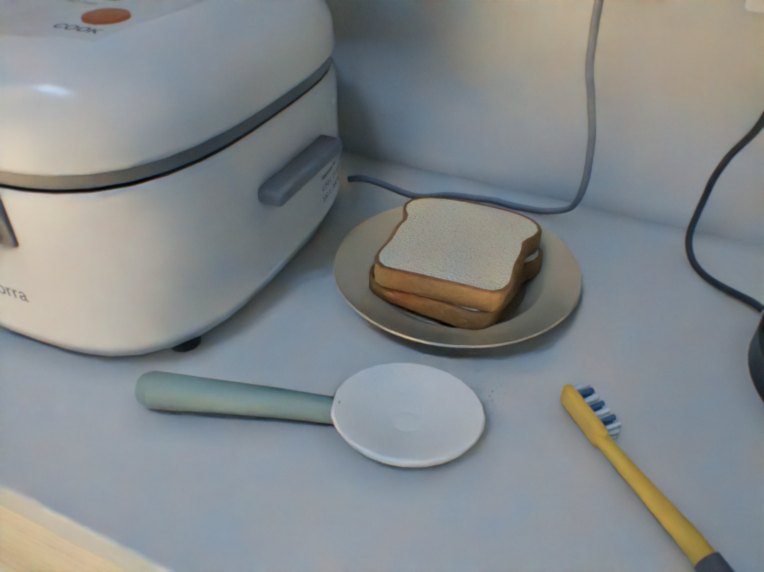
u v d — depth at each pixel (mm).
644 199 579
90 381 429
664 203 573
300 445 391
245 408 392
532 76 560
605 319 482
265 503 360
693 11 483
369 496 364
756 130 440
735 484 373
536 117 578
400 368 420
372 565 333
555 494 367
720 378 437
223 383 396
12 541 423
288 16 429
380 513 356
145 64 342
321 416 392
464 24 559
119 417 406
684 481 374
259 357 448
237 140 402
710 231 570
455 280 443
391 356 450
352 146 677
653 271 529
